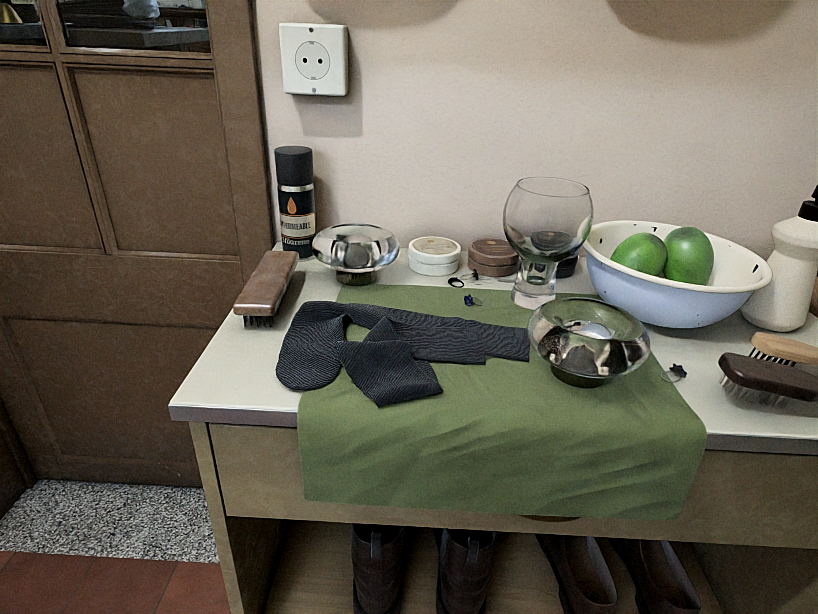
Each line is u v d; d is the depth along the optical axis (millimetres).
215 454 547
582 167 765
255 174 773
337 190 796
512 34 684
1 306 1179
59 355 1252
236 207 799
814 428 490
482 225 815
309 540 897
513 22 677
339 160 774
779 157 748
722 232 806
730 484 540
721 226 801
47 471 1439
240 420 494
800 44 677
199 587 1208
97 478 1446
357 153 768
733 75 698
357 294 687
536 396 514
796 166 753
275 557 845
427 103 730
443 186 787
